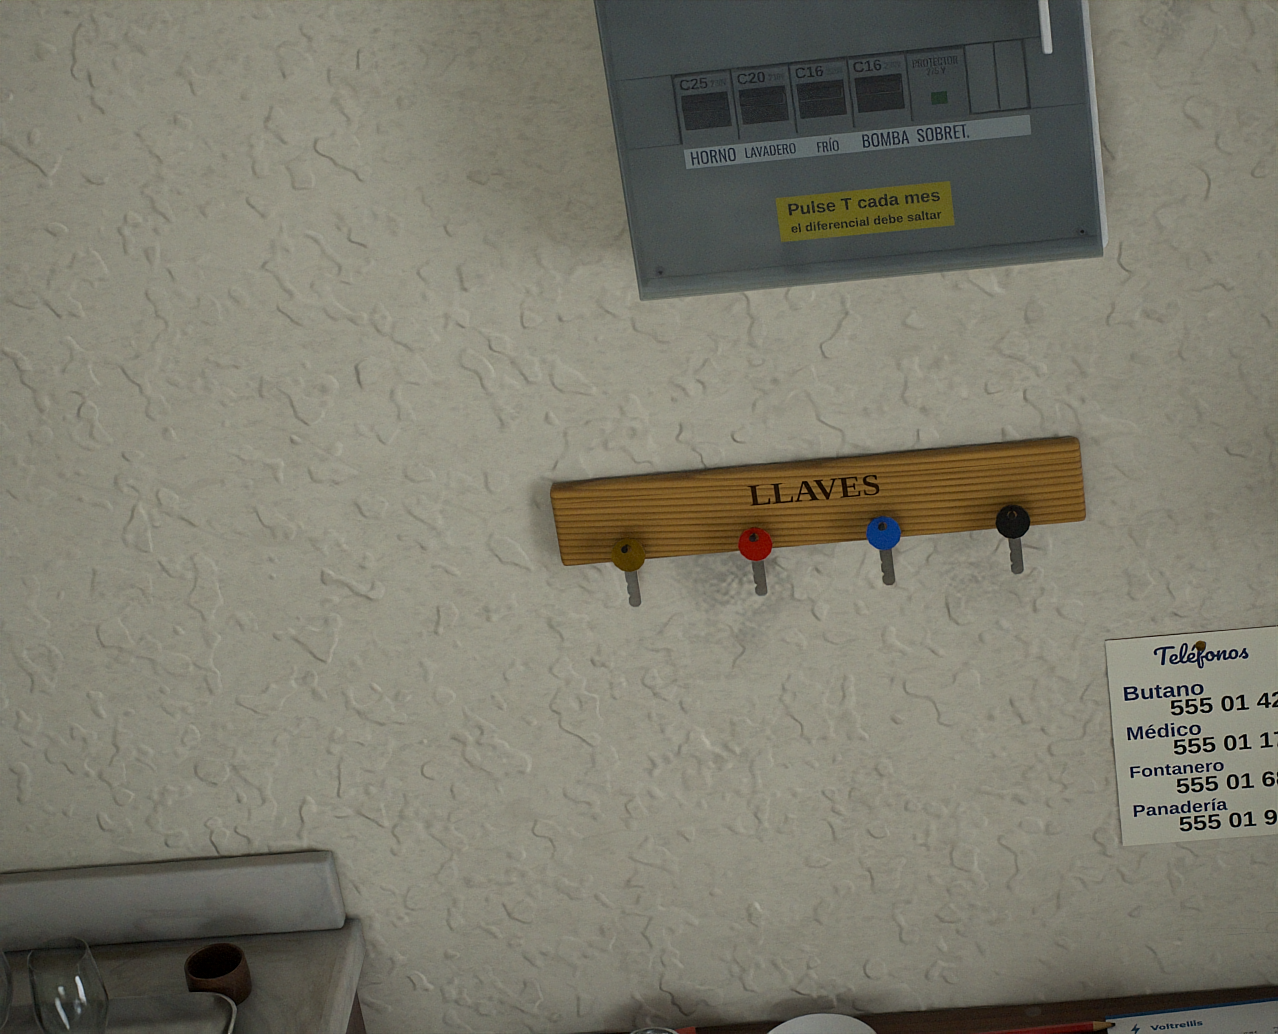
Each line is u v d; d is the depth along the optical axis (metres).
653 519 2.358
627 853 2.509
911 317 2.286
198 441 2.373
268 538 2.405
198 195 2.283
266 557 2.413
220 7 2.219
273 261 2.302
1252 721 2.413
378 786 2.498
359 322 2.319
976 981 2.540
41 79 2.252
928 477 2.326
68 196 2.291
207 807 2.518
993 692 2.420
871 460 2.327
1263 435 2.307
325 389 2.346
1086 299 2.270
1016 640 2.398
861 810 2.475
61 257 2.313
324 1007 2.457
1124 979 2.529
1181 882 2.484
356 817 2.512
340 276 2.304
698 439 2.342
